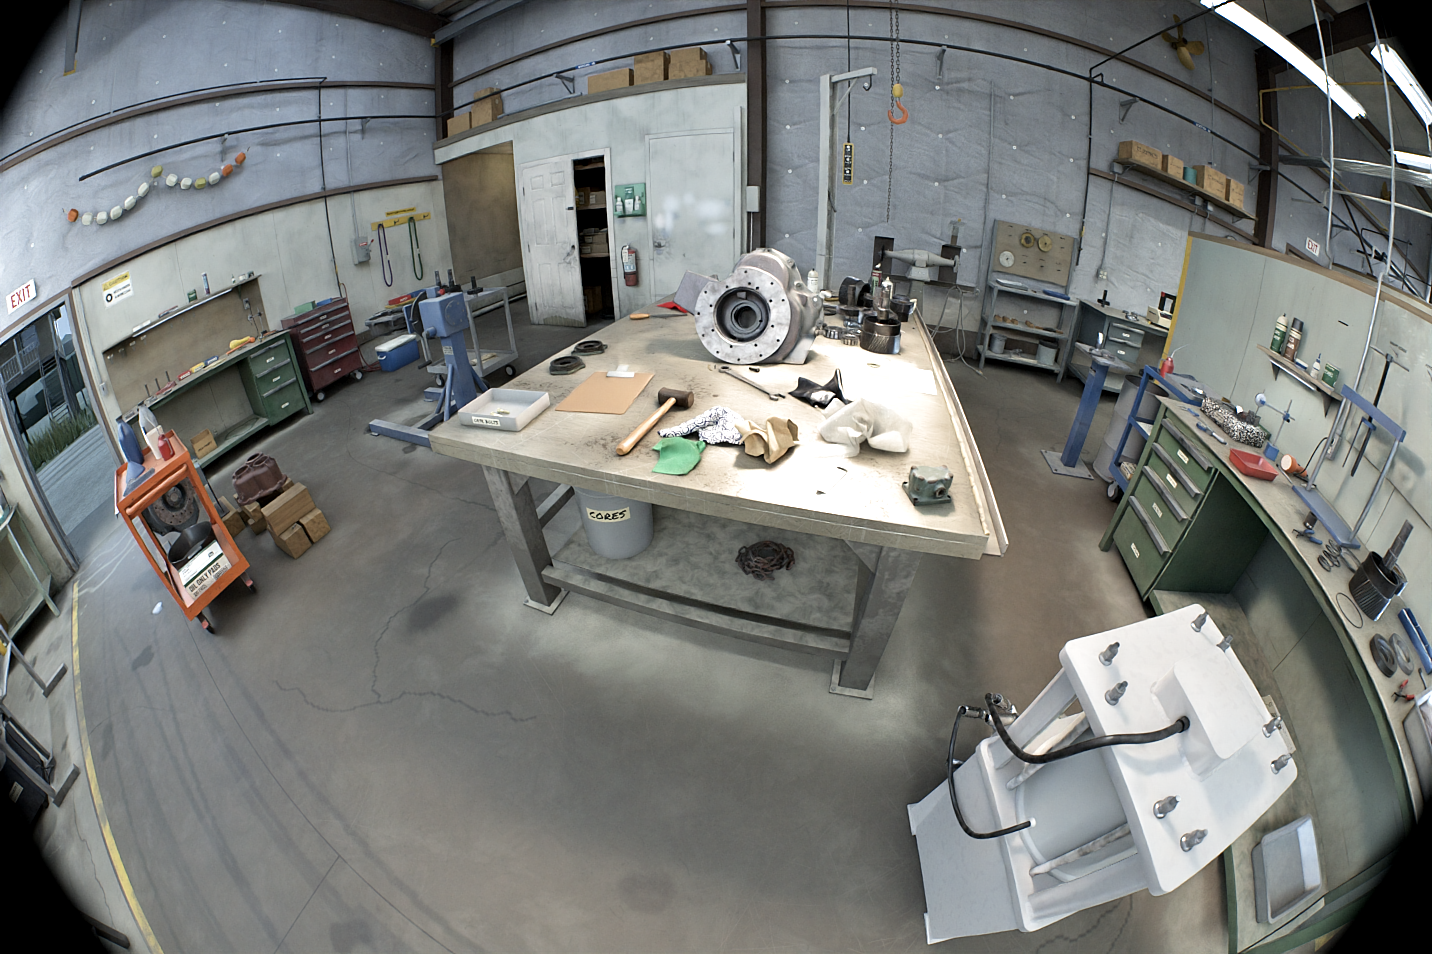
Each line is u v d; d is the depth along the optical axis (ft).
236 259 8.265
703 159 12.909
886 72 10.490
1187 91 6.250
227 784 2.062
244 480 5.826
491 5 10.802
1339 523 1.627
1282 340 2.919
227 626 4.016
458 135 14.450
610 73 12.118
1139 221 9.630
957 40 9.123
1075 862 1.246
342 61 8.927
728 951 2.081
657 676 4.619
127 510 2.347
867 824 3.050
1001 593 5.382
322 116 9.398
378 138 12.215
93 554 3.727
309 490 7.433
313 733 3.185
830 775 3.543
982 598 5.351
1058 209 10.771
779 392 4.543
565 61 12.795
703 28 11.202
